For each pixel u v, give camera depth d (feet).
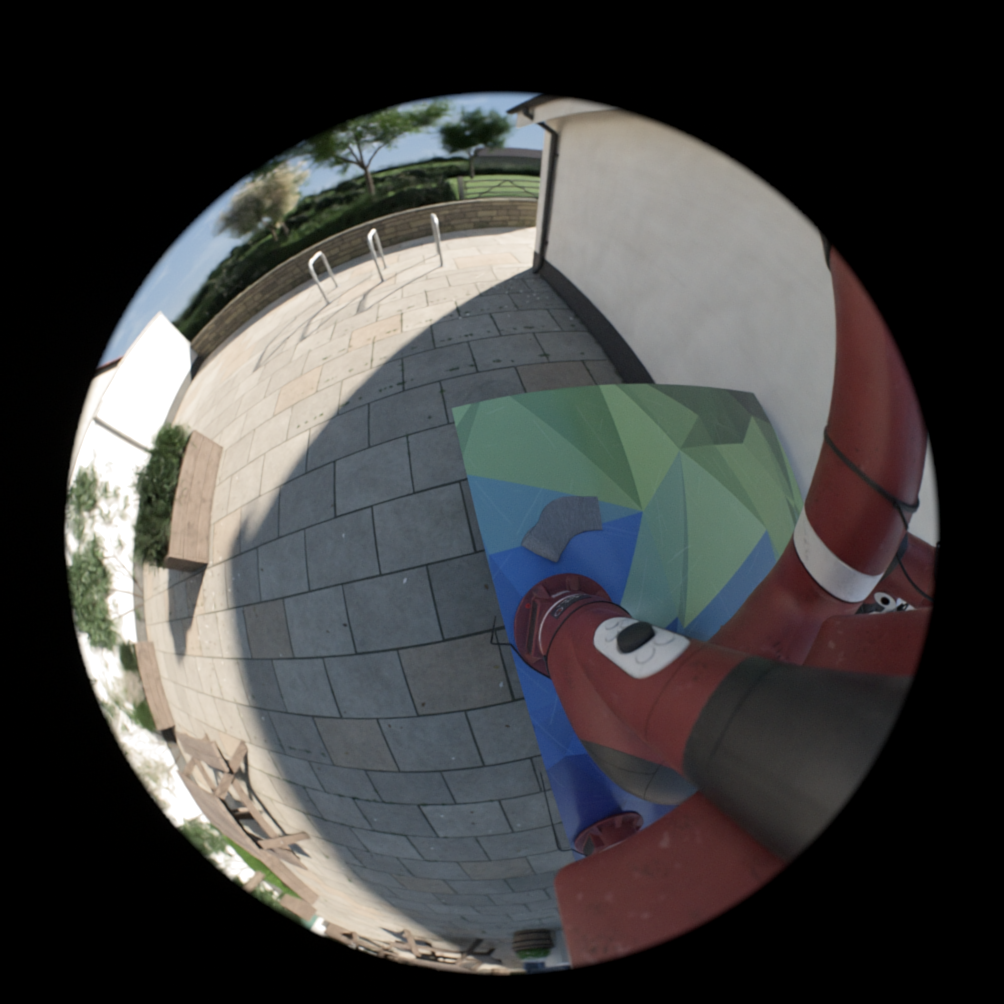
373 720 3.862
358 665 4.108
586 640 0.735
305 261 6.763
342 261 8.351
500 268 7.025
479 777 3.634
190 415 6.030
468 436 1.754
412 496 4.808
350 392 5.433
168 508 2.951
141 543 1.873
